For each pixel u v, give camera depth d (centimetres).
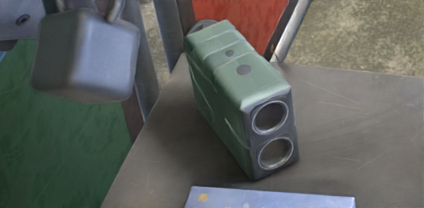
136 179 70.3
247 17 151.6
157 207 68.0
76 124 100.5
